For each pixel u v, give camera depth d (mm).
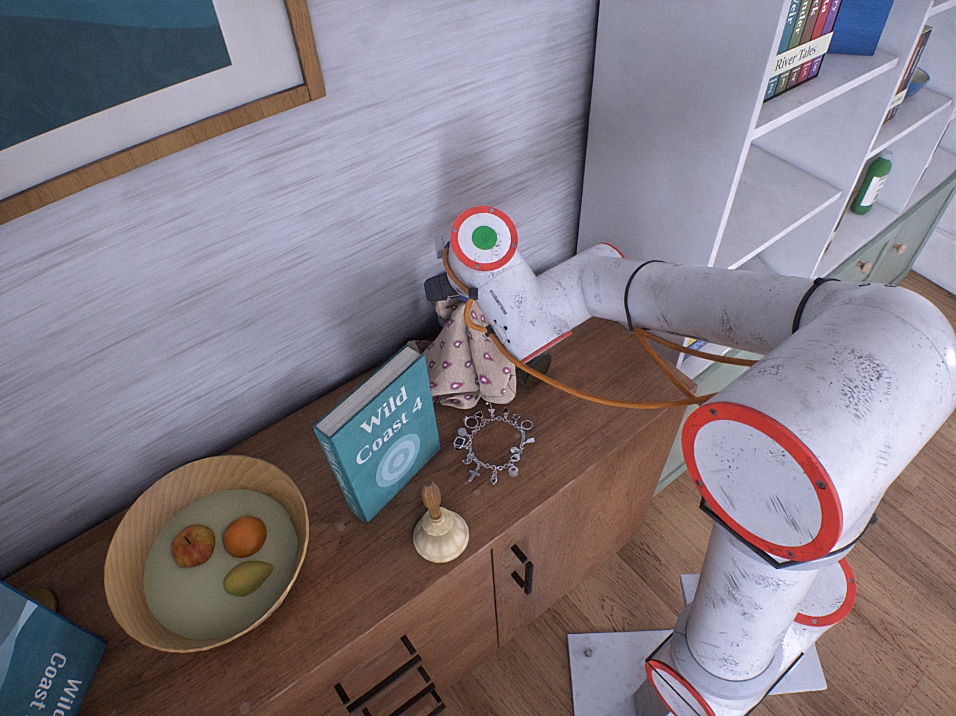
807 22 841
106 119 590
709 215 937
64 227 633
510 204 1088
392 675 855
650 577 1614
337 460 747
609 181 1087
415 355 796
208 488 864
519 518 888
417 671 1058
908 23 989
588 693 1415
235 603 761
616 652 1476
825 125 1216
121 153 614
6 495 776
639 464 1129
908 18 984
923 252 2323
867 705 1369
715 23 762
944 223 2201
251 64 653
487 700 1422
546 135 1037
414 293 1071
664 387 1042
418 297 1084
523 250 1195
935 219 2020
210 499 863
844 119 1176
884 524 1683
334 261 914
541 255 1244
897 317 377
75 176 596
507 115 953
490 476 936
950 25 1330
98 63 554
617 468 1054
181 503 849
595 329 1137
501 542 909
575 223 1250
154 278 741
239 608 757
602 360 1086
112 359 769
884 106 1098
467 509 900
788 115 884
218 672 748
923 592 1544
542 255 1246
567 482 926
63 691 683
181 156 673
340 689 842
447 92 854
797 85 935
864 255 1595
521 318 694
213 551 810
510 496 913
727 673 567
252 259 819
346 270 940
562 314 712
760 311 513
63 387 744
